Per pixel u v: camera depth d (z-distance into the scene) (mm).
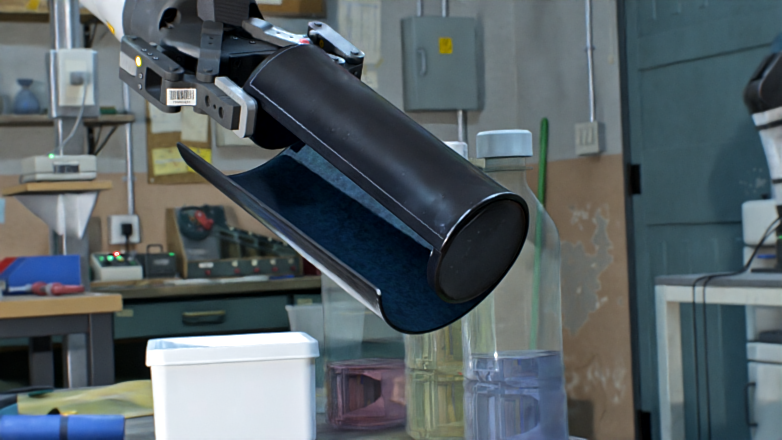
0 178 4680
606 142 4981
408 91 5257
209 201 4975
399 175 746
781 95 3037
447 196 731
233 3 882
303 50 818
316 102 787
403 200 739
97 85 3028
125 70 854
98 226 4810
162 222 4903
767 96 3033
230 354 1012
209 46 848
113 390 1425
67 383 3047
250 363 1017
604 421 5045
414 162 748
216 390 1013
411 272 791
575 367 5197
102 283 4517
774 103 3035
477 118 5425
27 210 4713
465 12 5415
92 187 2871
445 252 725
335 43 898
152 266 4614
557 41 5234
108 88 4836
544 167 5290
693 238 4599
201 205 4962
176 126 4919
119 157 4846
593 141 4979
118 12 925
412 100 5231
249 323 4434
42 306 2535
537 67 5360
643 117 4814
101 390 1419
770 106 3034
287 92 797
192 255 4764
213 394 1013
